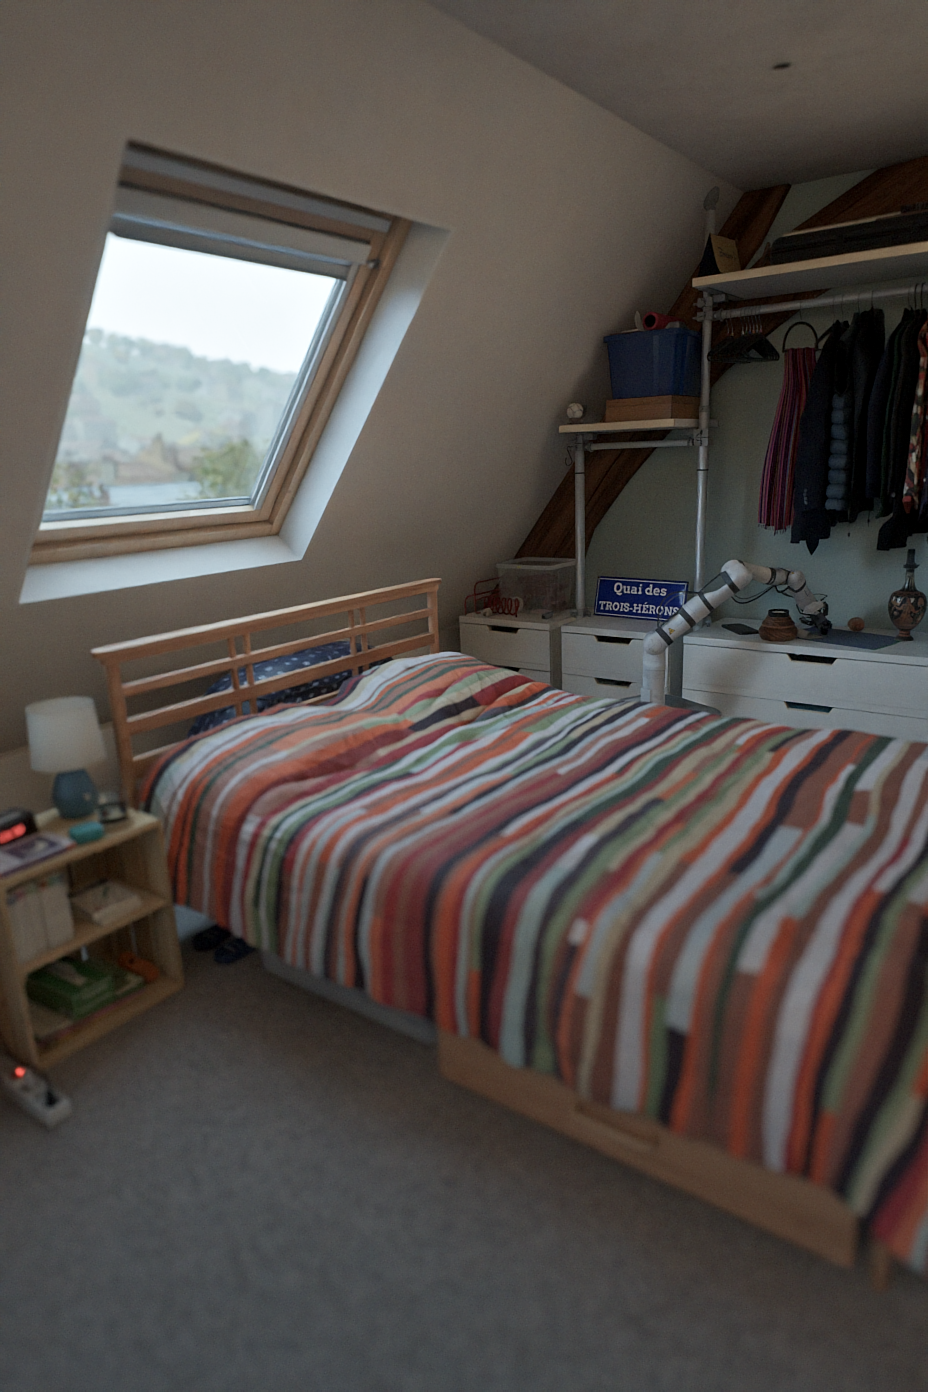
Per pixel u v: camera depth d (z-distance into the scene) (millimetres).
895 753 2451
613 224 3291
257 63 1925
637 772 2398
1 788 2955
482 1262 1552
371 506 3530
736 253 3604
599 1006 1608
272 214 2449
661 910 1672
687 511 4315
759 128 3031
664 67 2514
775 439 3659
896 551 3806
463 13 2161
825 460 3441
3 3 1539
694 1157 1620
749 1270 1516
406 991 1897
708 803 2168
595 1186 1702
